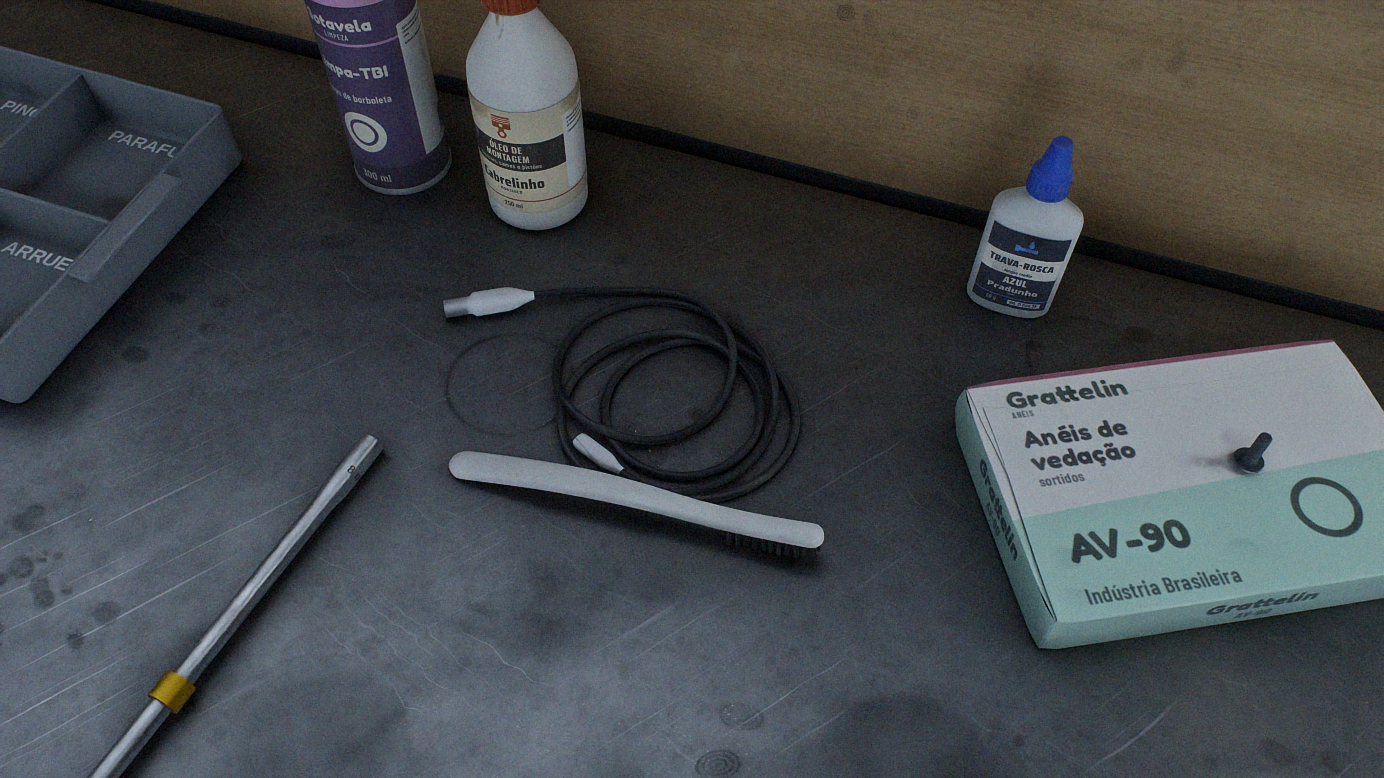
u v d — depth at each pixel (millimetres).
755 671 484
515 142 584
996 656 490
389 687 477
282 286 612
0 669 479
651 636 493
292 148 679
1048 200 542
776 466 542
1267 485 510
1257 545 491
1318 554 489
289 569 510
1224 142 568
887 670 485
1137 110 571
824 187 686
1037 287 584
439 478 540
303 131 689
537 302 608
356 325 597
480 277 619
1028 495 505
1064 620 468
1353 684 485
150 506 528
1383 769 463
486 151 601
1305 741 469
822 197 661
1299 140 553
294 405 565
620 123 704
